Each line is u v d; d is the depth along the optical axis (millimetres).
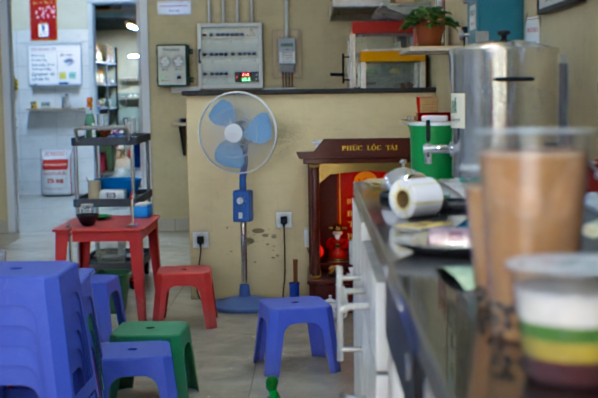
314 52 8849
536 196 823
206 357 4701
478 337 871
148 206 5789
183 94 5887
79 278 3006
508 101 2539
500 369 770
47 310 2765
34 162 12480
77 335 2976
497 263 849
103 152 15818
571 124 2794
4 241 8521
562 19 2875
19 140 12457
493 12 3409
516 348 832
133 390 4194
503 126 2547
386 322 1430
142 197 6481
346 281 5542
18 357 2782
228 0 8815
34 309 2765
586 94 2635
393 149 5451
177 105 8905
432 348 837
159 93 8897
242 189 5694
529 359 736
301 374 4393
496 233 845
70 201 11645
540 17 3154
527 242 830
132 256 5346
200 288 5256
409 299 1034
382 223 1626
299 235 5977
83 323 3005
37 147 12462
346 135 5919
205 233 5973
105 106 19131
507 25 3413
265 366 4371
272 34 8838
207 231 5980
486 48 2537
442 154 2831
